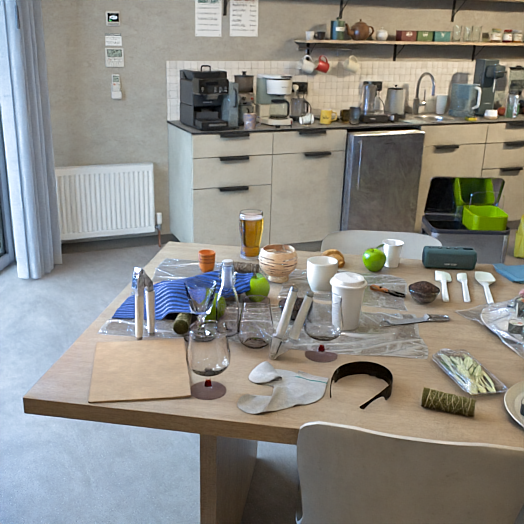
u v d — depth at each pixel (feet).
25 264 13.344
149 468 7.797
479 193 13.063
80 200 14.540
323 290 6.445
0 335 11.065
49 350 10.587
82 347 5.296
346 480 4.209
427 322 5.885
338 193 15.093
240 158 13.824
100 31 13.902
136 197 14.998
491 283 6.753
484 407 4.559
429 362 5.169
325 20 15.678
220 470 5.443
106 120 14.528
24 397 4.568
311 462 4.270
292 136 14.212
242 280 6.230
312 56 15.844
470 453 3.849
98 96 14.304
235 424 4.343
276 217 14.693
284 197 14.609
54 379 4.807
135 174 14.824
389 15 16.253
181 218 14.782
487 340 5.562
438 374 4.989
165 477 7.646
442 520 4.188
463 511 4.128
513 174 16.844
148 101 14.736
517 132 16.461
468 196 13.118
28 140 12.602
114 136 14.702
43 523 6.900
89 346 5.315
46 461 7.884
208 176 13.788
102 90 14.295
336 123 15.118
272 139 14.061
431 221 13.316
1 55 12.051
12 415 8.801
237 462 6.388
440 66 17.226
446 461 3.912
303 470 4.361
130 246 15.644
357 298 5.580
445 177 12.786
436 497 4.090
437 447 3.862
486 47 17.596
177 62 14.676
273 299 6.321
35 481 7.534
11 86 12.258
